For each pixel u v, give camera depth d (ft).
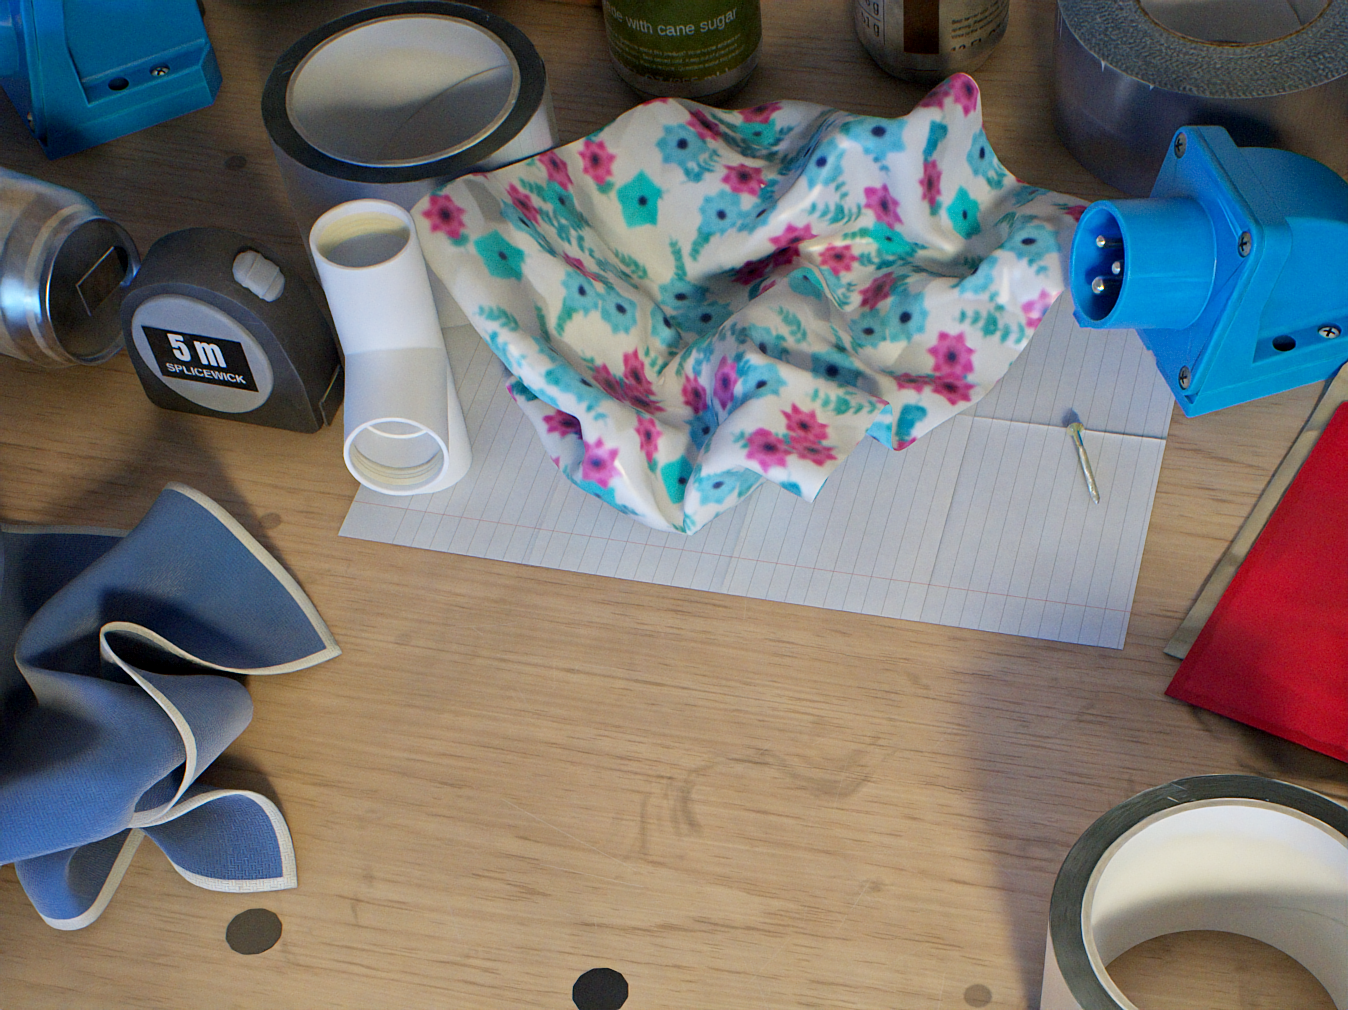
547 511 2.612
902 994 2.224
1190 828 2.086
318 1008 2.248
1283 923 2.192
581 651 2.494
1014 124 2.954
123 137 3.017
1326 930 2.142
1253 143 2.753
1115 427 2.642
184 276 2.532
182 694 2.314
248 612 2.534
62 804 2.228
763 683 2.456
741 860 2.325
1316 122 2.751
